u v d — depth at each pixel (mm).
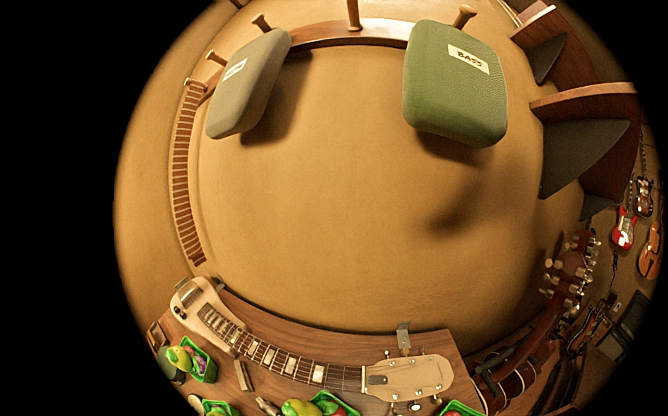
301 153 139
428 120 89
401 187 165
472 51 56
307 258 182
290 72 96
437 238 191
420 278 211
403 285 212
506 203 187
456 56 60
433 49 58
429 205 175
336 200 162
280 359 95
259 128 117
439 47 57
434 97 75
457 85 71
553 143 132
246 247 167
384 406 75
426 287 220
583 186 219
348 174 154
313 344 179
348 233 176
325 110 127
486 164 164
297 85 107
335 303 216
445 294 234
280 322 197
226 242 158
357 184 159
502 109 77
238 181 133
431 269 208
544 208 207
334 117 131
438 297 234
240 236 159
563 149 110
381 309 229
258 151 128
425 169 161
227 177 126
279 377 73
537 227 220
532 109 128
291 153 137
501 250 218
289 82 103
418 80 72
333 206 164
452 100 76
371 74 116
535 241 234
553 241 261
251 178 137
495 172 169
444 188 170
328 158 146
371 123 139
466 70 65
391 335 243
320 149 141
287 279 192
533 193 189
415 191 168
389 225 178
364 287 207
